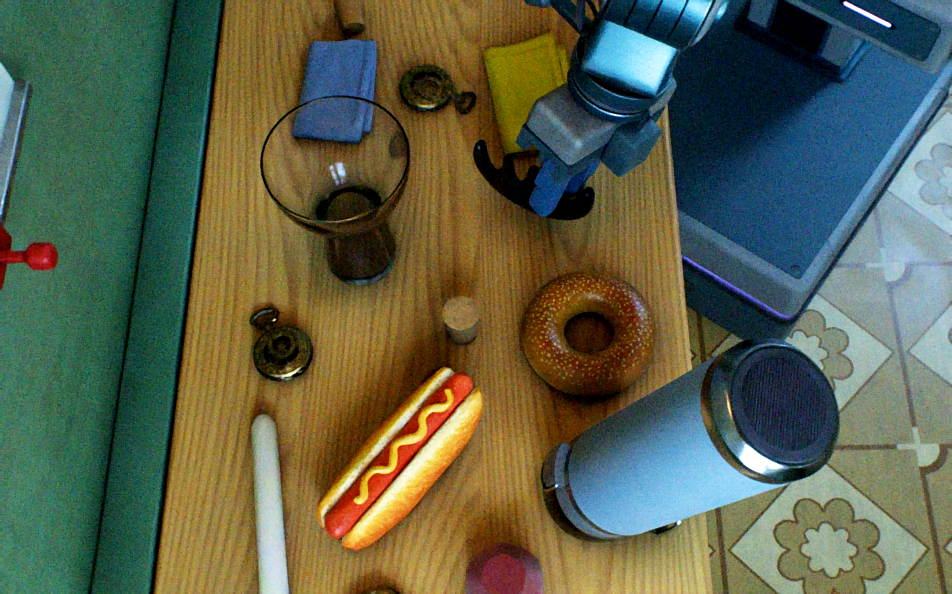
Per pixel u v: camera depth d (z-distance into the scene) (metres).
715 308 1.666
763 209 1.543
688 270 1.620
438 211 0.933
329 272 0.912
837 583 1.567
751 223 1.534
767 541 1.596
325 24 1.022
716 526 1.608
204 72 1.004
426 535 0.815
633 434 0.677
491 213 0.930
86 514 0.806
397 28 1.017
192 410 0.864
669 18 0.682
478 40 1.008
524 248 0.915
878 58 1.645
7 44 0.692
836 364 1.708
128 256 0.904
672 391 0.646
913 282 1.762
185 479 0.840
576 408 0.853
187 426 0.859
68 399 0.777
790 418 0.597
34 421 0.721
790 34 1.630
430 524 0.819
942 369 1.698
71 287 0.786
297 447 0.848
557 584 0.797
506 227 0.924
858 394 1.686
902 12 1.104
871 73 1.634
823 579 1.570
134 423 0.861
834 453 1.648
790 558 1.584
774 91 1.627
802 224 1.531
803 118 1.605
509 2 1.026
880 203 1.826
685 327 0.880
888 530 1.596
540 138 0.780
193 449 0.850
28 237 0.717
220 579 0.807
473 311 0.851
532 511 0.820
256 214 0.938
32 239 0.723
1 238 0.636
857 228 1.625
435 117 0.974
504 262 0.910
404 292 0.901
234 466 0.843
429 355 0.877
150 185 0.955
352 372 0.873
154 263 0.921
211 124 0.980
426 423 0.803
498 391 0.862
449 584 0.800
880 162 1.569
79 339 0.799
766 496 1.624
